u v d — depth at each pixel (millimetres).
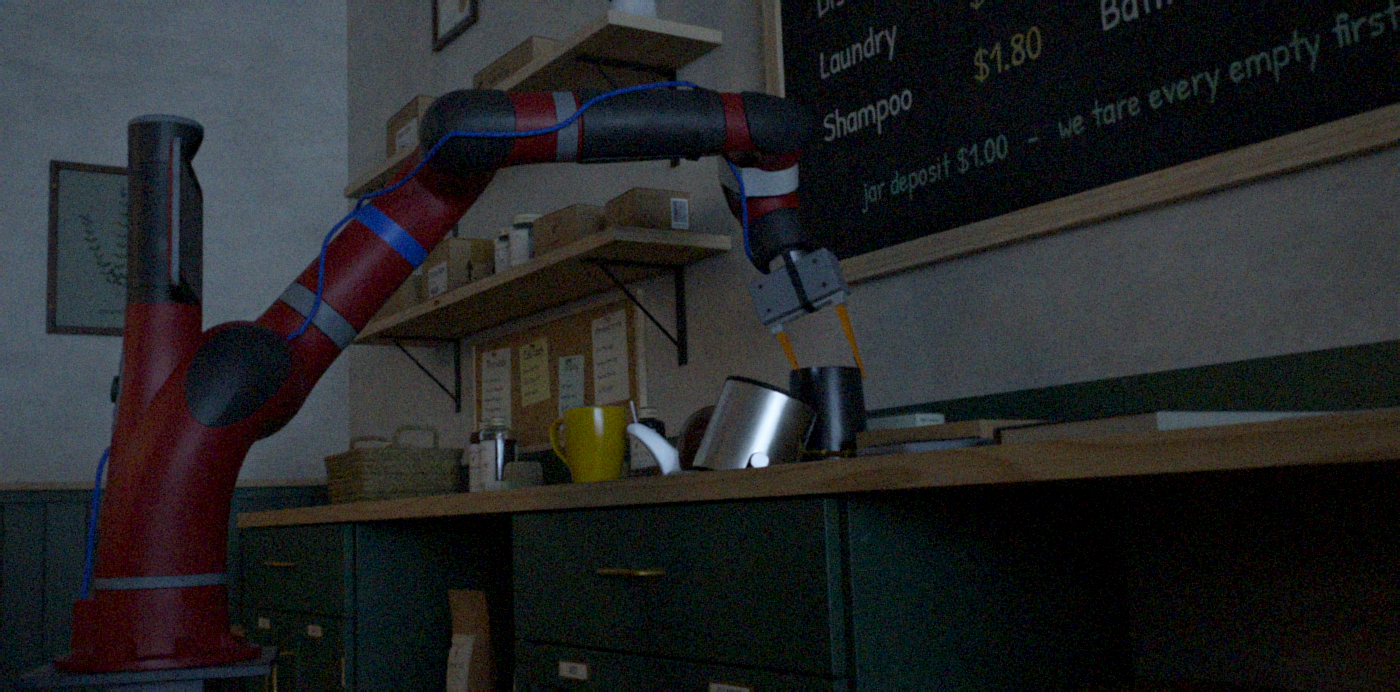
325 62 3982
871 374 1975
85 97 3621
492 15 3149
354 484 2869
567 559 1801
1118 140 1598
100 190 3603
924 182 1876
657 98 1697
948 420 1813
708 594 1518
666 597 1591
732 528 1483
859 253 1987
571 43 2326
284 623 2847
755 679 1437
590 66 2423
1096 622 1511
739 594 1467
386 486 2833
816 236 2075
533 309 2839
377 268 1751
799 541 1382
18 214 3499
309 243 3888
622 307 2570
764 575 1431
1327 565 1343
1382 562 1296
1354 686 1315
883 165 1950
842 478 1313
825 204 2059
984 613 1426
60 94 3589
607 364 2608
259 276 3801
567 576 1800
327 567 2626
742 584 1463
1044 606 1473
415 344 3308
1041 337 1704
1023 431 1248
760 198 1836
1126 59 1592
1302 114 1400
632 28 2245
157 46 3736
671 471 1850
